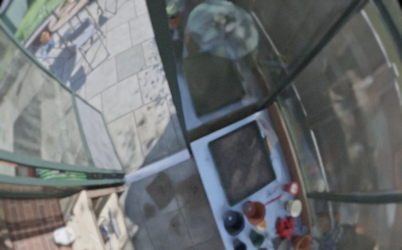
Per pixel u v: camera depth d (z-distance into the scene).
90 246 0.794
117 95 1.859
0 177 0.176
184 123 0.640
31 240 0.377
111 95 1.856
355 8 0.226
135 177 1.664
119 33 2.079
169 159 1.726
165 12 0.171
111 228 1.192
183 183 1.682
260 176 0.895
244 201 0.912
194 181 1.692
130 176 1.663
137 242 1.506
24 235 0.330
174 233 1.560
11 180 0.247
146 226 1.560
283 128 0.909
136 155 1.721
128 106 1.835
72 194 1.028
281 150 0.987
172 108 1.852
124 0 2.270
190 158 1.742
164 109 1.845
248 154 0.920
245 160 0.913
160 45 0.222
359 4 0.203
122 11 2.197
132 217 1.567
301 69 0.634
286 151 0.937
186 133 0.805
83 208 0.854
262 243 0.784
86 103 1.421
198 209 1.631
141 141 1.756
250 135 0.944
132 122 1.796
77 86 1.869
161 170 1.702
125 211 1.576
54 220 0.697
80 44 1.514
